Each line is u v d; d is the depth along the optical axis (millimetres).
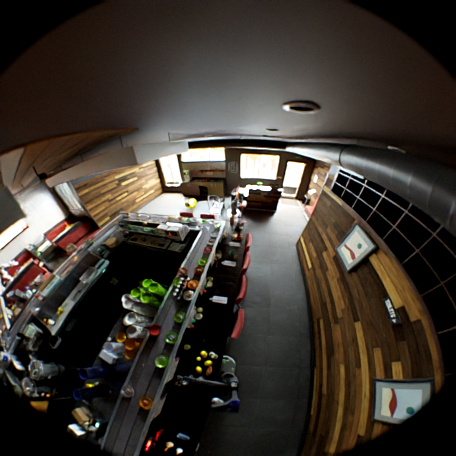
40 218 2466
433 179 172
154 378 619
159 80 173
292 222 4443
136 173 4937
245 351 1483
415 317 300
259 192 4594
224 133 1981
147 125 655
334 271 1607
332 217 1893
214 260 2207
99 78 91
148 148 823
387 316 550
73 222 3743
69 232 2742
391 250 713
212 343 1193
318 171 4326
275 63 122
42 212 2518
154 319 1185
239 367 1256
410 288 451
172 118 597
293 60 102
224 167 5672
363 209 1143
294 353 1349
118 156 744
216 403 385
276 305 2155
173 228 2309
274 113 537
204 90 270
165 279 2693
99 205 3534
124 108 286
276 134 1794
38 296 864
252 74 176
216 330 1340
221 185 5752
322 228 2198
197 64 133
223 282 1967
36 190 2163
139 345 904
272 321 1897
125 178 4427
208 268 2038
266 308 2124
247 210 5187
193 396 606
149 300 1213
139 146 734
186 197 6457
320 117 453
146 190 5807
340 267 1490
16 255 1498
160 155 980
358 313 897
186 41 64
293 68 128
